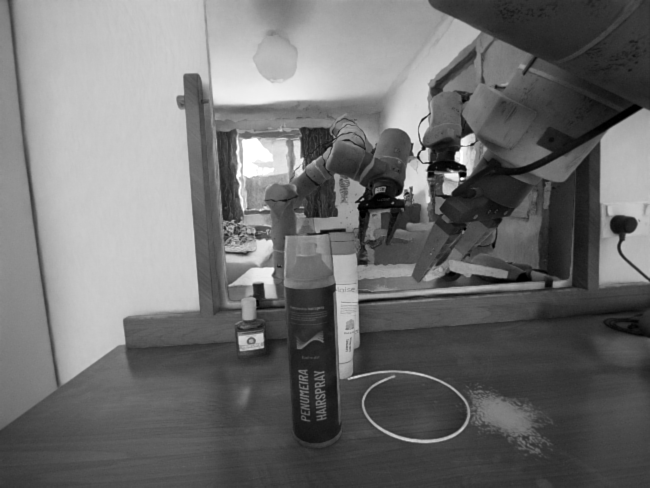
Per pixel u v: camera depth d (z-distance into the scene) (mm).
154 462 306
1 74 528
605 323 593
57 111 579
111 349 631
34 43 563
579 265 640
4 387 507
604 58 168
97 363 527
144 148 598
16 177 552
